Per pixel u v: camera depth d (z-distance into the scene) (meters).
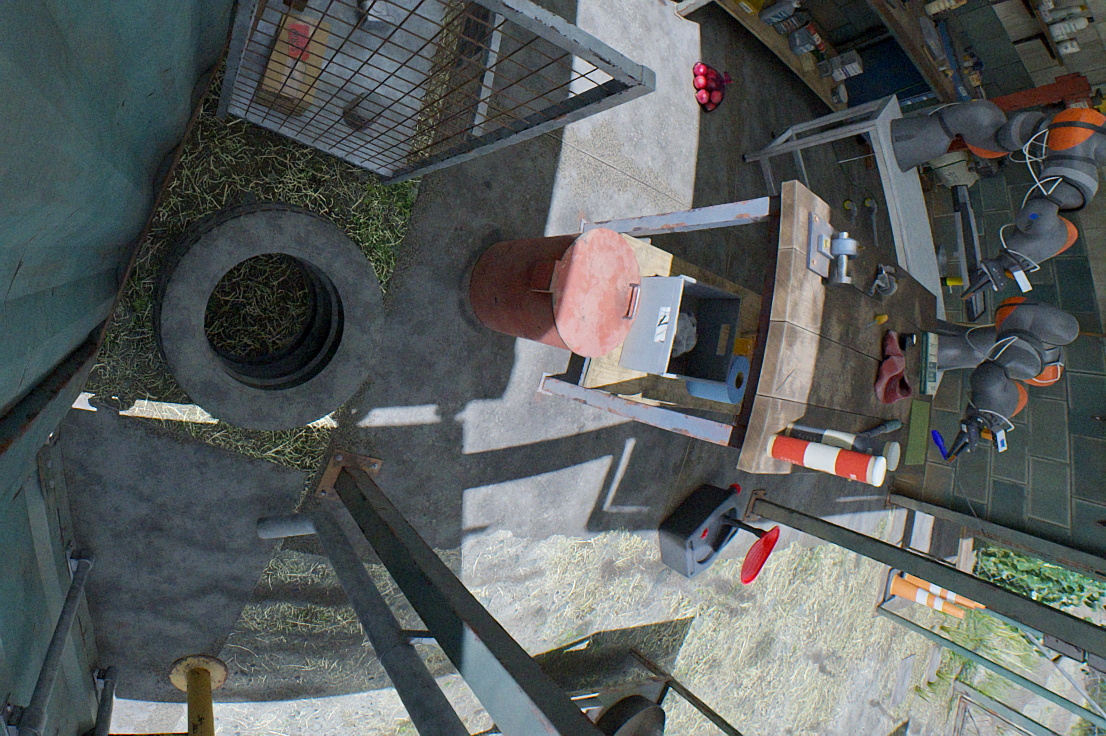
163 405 1.260
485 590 1.156
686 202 1.654
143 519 1.145
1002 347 0.491
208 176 1.455
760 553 0.891
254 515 1.187
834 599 1.109
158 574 1.093
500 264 1.333
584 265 1.055
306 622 1.087
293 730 0.926
